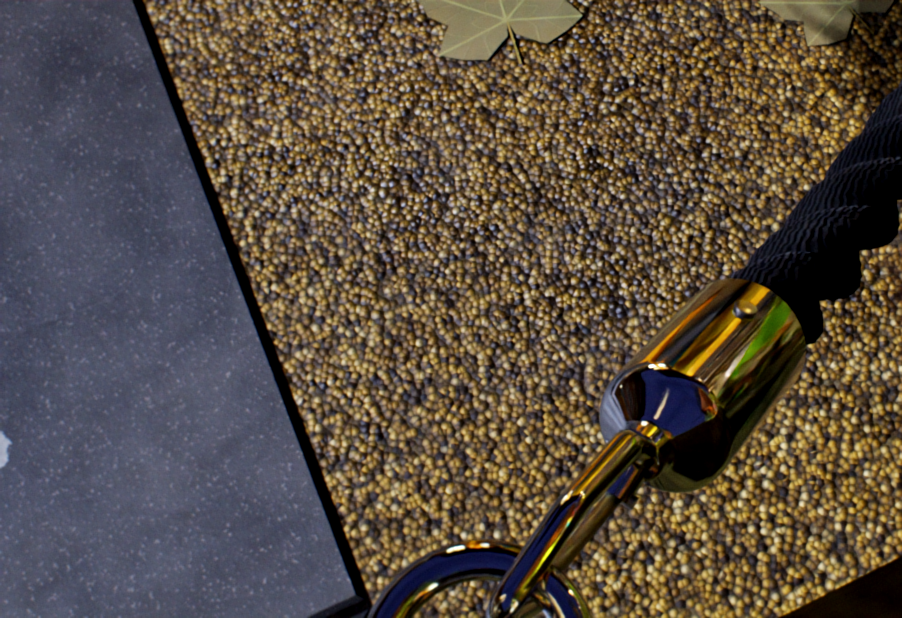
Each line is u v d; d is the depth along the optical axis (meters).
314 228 0.995
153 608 0.898
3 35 1.056
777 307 0.359
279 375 0.959
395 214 0.999
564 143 1.020
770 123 1.025
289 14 1.061
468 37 1.051
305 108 1.031
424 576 0.278
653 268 0.983
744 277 0.380
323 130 1.024
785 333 0.356
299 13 1.061
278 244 0.991
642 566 0.906
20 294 0.978
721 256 0.986
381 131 1.024
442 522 0.917
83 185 1.009
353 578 0.907
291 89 1.037
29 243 0.992
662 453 0.318
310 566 0.908
